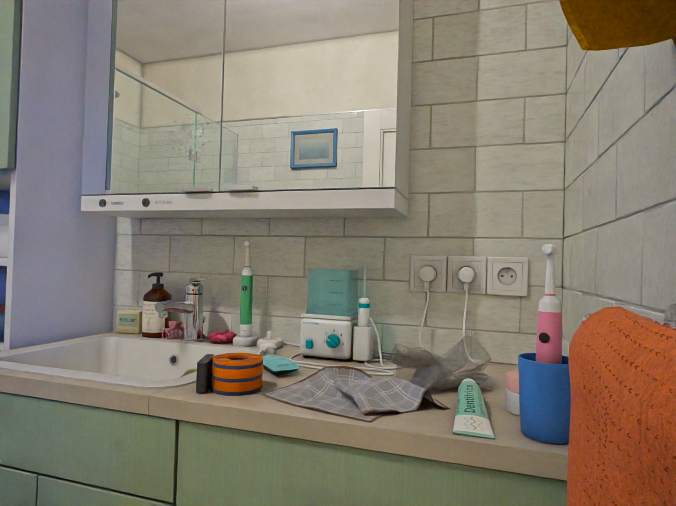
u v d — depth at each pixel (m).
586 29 0.320
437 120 1.032
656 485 0.196
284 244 1.141
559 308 0.553
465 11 1.020
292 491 0.608
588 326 0.331
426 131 1.039
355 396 0.634
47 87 1.090
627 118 0.536
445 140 1.026
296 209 0.953
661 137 0.431
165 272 1.249
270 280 1.150
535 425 0.540
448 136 1.024
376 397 0.677
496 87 0.995
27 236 1.050
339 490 0.588
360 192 0.907
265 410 0.623
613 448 0.228
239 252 1.179
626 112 0.541
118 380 0.738
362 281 1.076
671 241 0.403
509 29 0.990
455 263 1.003
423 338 1.029
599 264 0.649
